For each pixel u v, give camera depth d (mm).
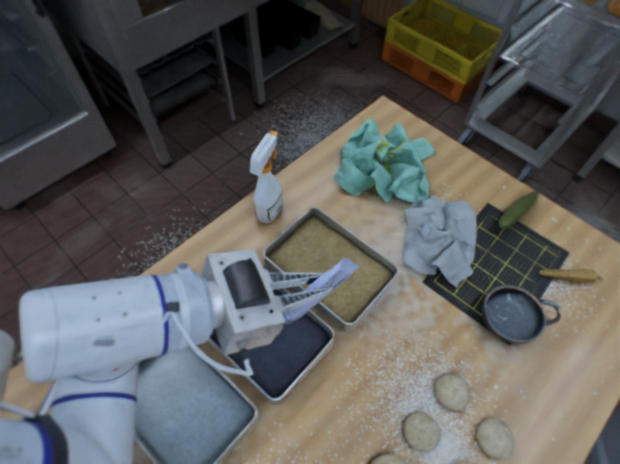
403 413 819
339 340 894
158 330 485
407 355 880
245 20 2114
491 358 879
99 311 456
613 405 833
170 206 2171
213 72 2733
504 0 2445
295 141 2423
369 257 973
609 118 2420
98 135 2120
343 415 816
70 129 1993
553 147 2042
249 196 1091
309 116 2532
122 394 538
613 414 1502
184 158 2343
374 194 1100
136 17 1612
